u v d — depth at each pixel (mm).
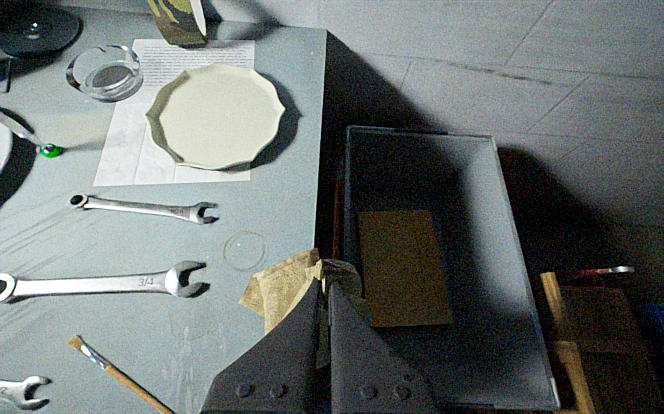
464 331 727
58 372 285
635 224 1391
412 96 673
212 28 505
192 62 467
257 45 496
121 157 387
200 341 305
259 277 315
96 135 399
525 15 492
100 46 468
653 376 905
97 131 402
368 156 769
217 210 366
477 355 672
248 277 335
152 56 466
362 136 704
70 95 424
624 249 1340
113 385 284
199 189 377
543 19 497
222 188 380
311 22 516
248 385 93
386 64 593
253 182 386
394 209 897
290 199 380
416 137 702
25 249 330
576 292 998
